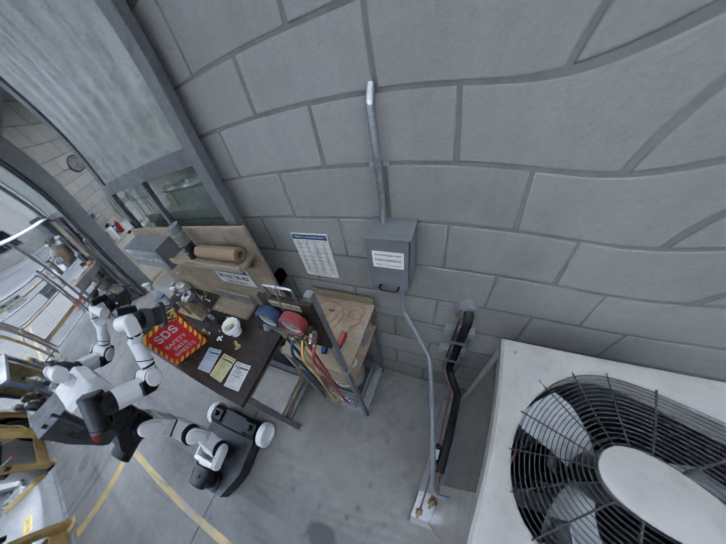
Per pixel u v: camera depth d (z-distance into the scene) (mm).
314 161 746
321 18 411
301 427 1812
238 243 1035
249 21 451
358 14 387
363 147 649
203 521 1493
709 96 325
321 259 1135
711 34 298
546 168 476
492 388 736
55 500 1808
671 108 336
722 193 387
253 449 1677
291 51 488
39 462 1992
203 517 1518
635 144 371
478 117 465
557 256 632
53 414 616
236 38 490
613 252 529
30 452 2385
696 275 489
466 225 710
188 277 1673
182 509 1571
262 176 877
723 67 310
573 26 310
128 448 942
